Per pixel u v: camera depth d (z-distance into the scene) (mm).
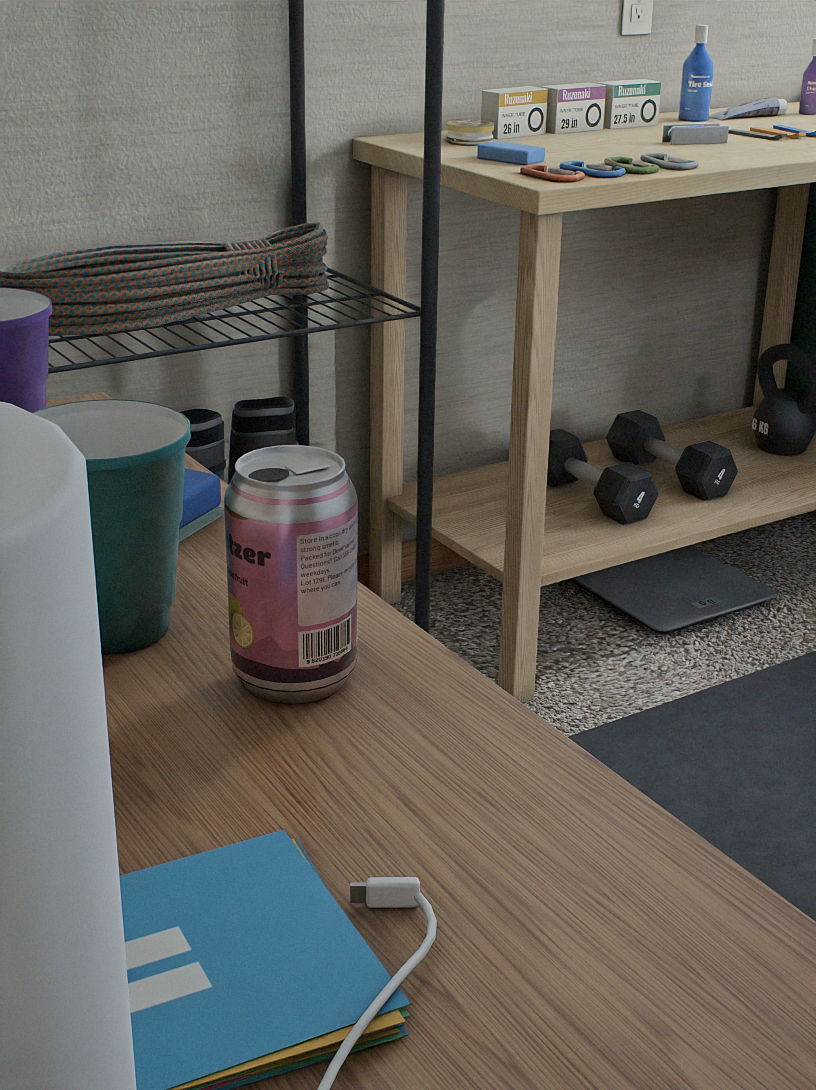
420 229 2557
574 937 583
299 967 551
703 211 2904
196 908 581
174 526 775
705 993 554
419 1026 536
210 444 2203
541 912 596
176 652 792
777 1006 548
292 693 735
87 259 2069
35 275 1941
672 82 2744
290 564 704
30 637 263
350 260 2502
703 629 2661
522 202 2059
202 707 740
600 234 2782
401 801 667
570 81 2617
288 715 734
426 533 2252
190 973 546
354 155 2422
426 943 562
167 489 757
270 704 744
